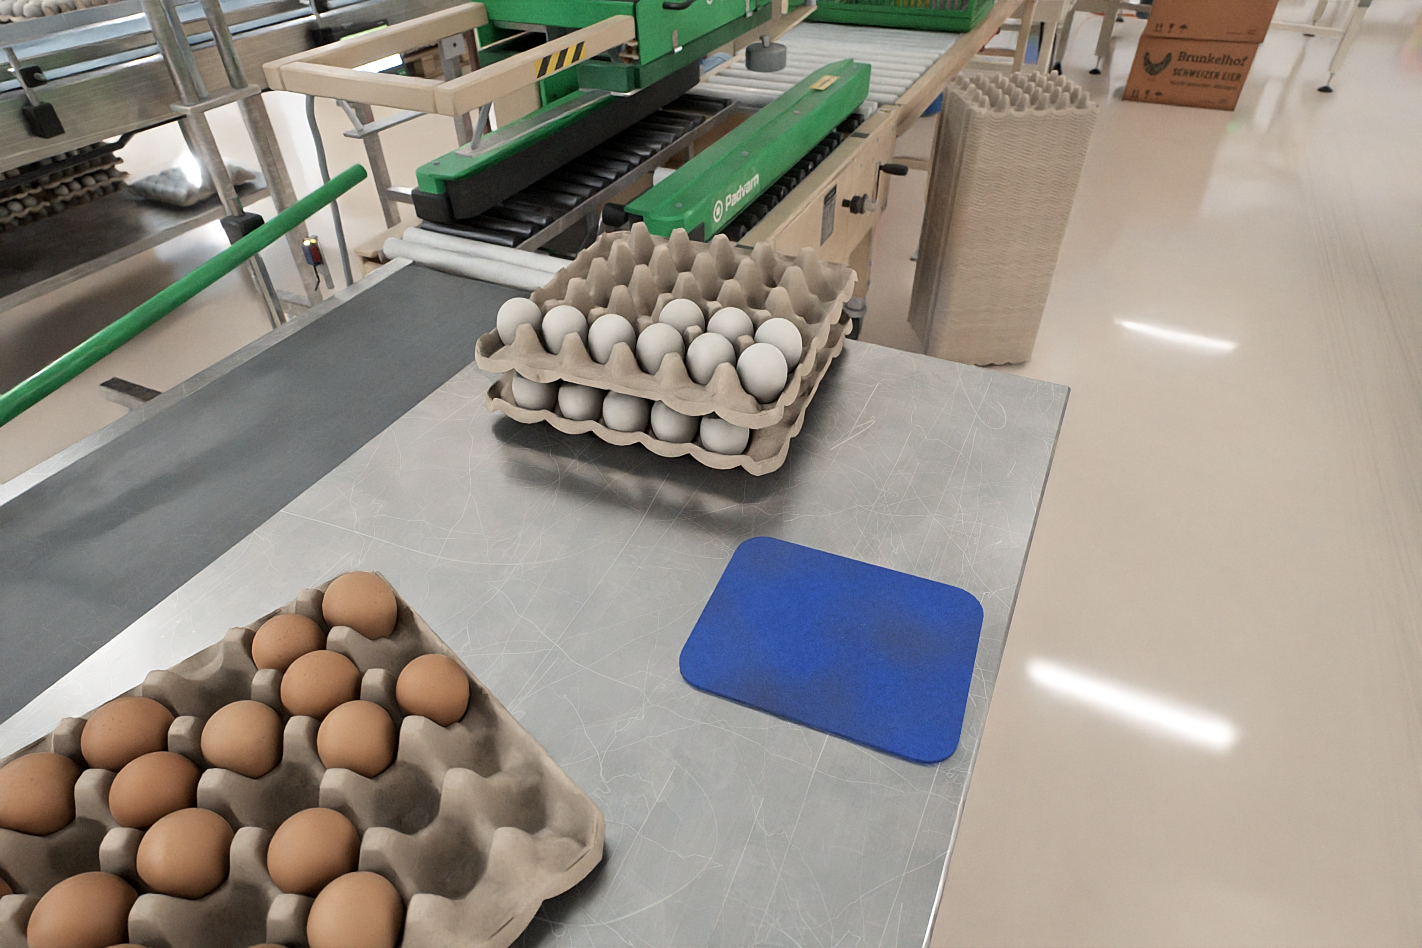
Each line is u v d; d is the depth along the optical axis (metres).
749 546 0.651
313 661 0.499
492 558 0.650
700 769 0.507
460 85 0.949
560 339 0.734
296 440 1.010
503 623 0.599
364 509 0.698
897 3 2.630
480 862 0.456
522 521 0.683
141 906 0.403
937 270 2.230
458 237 1.467
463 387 0.839
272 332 1.220
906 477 0.717
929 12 2.563
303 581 0.635
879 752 0.514
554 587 0.625
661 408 0.713
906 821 0.480
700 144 2.325
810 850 0.468
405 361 1.146
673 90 1.999
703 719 0.534
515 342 0.741
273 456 0.986
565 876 0.434
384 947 0.401
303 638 0.528
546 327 0.736
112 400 2.162
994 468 0.724
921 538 0.659
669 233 1.289
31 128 1.549
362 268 1.485
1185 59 4.051
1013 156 1.965
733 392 0.680
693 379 0.706
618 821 0.483
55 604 0.811
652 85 1.906
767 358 0.674
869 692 0.544
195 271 1.086
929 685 0.547
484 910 0.421
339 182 1.255
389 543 0.666
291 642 0.522
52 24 1.862
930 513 0.681
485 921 0.420
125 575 0.839
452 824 0.458
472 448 0.760
